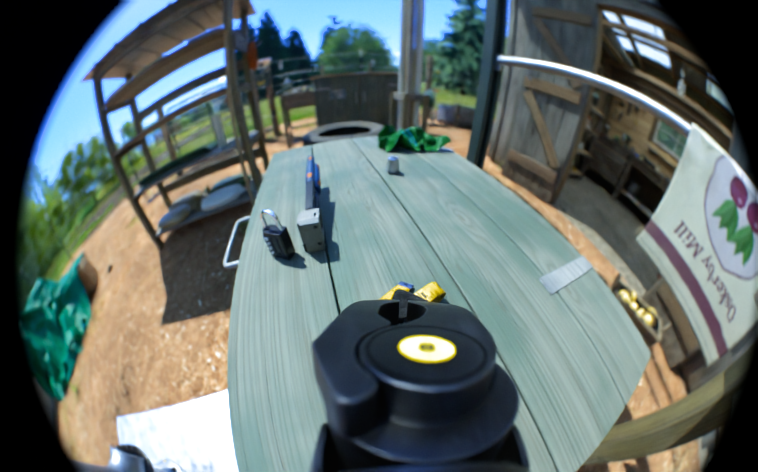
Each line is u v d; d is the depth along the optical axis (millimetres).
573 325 227
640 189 1853
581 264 305
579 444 119
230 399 163
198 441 172
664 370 469
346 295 265
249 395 171
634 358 170
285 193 446
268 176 524
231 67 650
